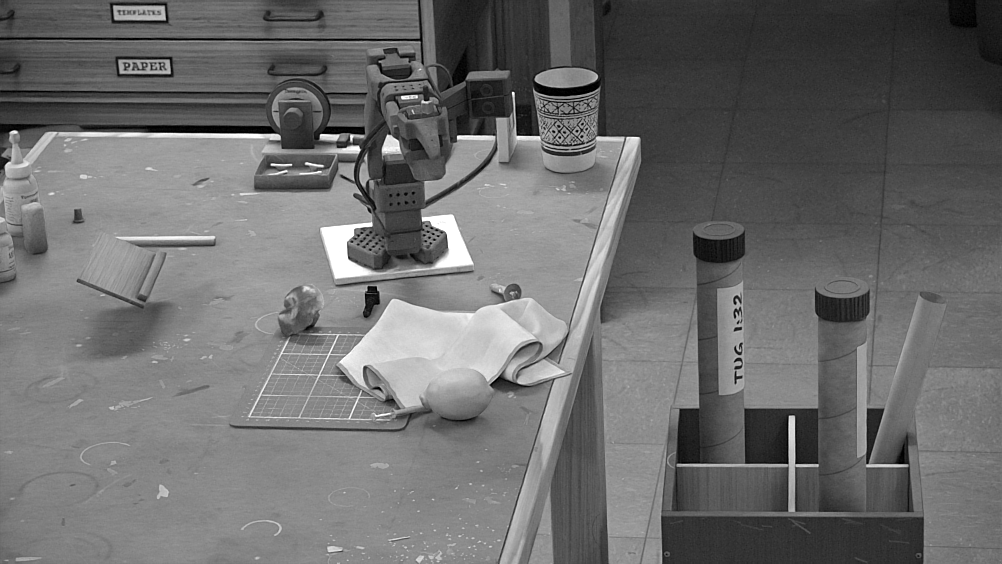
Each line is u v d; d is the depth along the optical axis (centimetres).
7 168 334.3
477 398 283.9
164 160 357.9
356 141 356.0
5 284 323.9
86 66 508.0
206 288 320.2
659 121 586.1
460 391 283.7
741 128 580.3
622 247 526.2
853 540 338.8
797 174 555.7
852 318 331.3
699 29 638.8
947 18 637.9
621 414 462.6
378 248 321.6
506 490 272.4
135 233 336.2
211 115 511.4
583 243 327.3
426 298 315.0
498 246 327.6
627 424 459.2
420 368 294.4
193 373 299.8
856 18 640.8
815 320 492.8
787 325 491.4
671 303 502.1
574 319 308.0
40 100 512.4
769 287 506.5
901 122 579.2
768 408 365.1
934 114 582.6
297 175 346.2
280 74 499.2
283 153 355.4
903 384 352.2
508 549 261.8
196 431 287.1
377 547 263.2
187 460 281.3
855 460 338.7
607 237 328.6
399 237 317.2
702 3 655.7
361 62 500.3
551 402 289.6
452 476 275.6
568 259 323.2
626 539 424.1
